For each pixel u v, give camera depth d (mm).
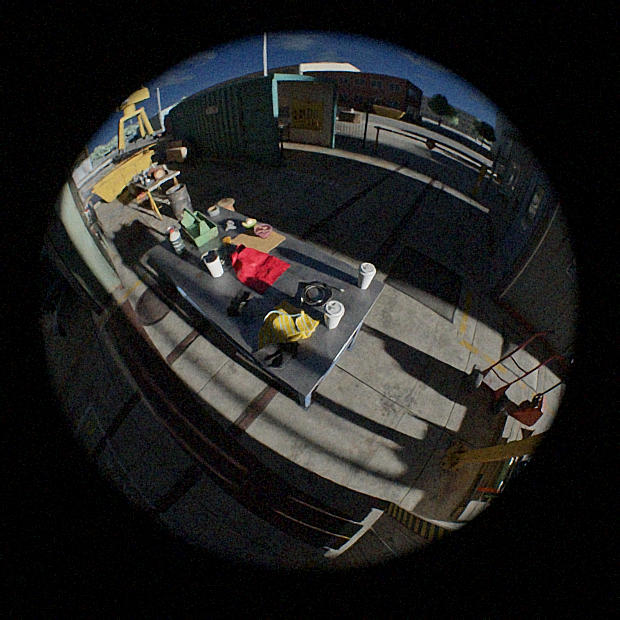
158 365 1765
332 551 797
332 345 1029
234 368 1806
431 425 1470
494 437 1240
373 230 2964
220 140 4775
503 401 1270
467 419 1445
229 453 1365
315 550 812
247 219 1519
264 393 1685
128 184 4022
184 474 1187
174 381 1689
